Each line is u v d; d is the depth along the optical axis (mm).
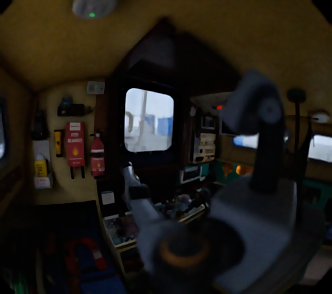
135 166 964
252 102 205
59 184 612
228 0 136
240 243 140
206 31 298
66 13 121
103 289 401
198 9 198
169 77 949
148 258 144
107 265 606
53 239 626
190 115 1176
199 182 1357
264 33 208
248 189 228
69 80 554
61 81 514
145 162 1012
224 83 776
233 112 211
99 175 689
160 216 253
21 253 193
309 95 375
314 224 83
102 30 254
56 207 1208
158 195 1071
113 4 140
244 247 132
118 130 850
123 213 729
